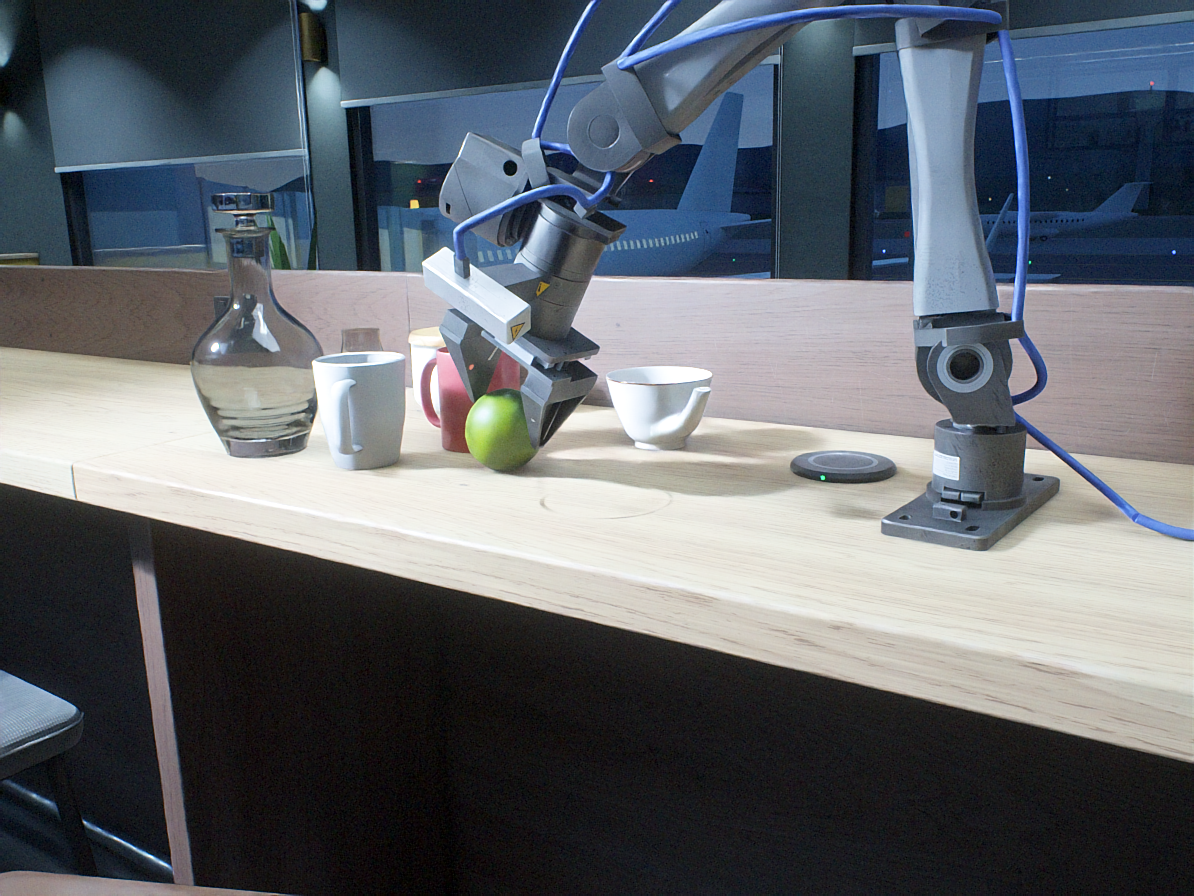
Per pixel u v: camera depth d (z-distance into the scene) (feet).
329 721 4.274
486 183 2.618
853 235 10.887
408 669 4.647
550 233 2.591
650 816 4.325
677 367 3.443
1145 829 3.230
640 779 4.314
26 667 7.134
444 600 4.738
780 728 3.888
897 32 2.298
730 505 2.656
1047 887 3.442
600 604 2.228
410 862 4.802
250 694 3.916
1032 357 2.383
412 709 4.699
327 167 14.752
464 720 4.828
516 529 2.498
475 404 3.001
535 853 4.748
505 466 2.995
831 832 3.858
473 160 2.632
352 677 4.358
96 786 6.928
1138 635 1.812
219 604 3.754
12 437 3.705
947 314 2.399
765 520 2.523
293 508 2.737
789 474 2.947
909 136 2.368
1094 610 1.927
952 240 2.352
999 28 2.216
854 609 1.958
